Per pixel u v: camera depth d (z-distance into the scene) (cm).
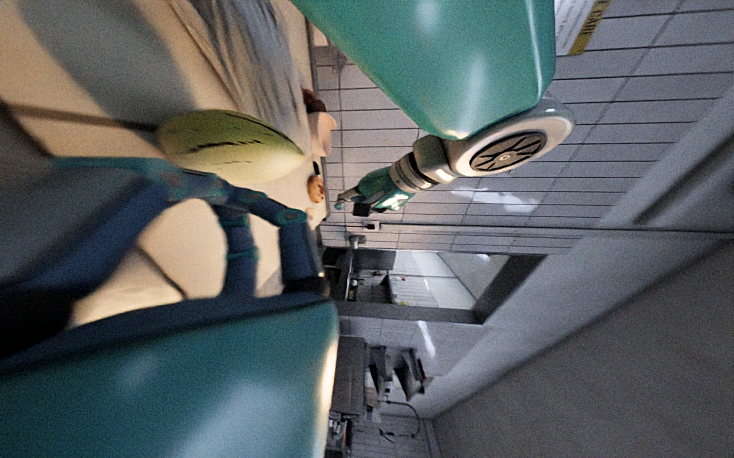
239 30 13.4
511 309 110.7
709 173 54.9
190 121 9.6
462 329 130.1
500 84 7.2
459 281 260.7
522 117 8.6
